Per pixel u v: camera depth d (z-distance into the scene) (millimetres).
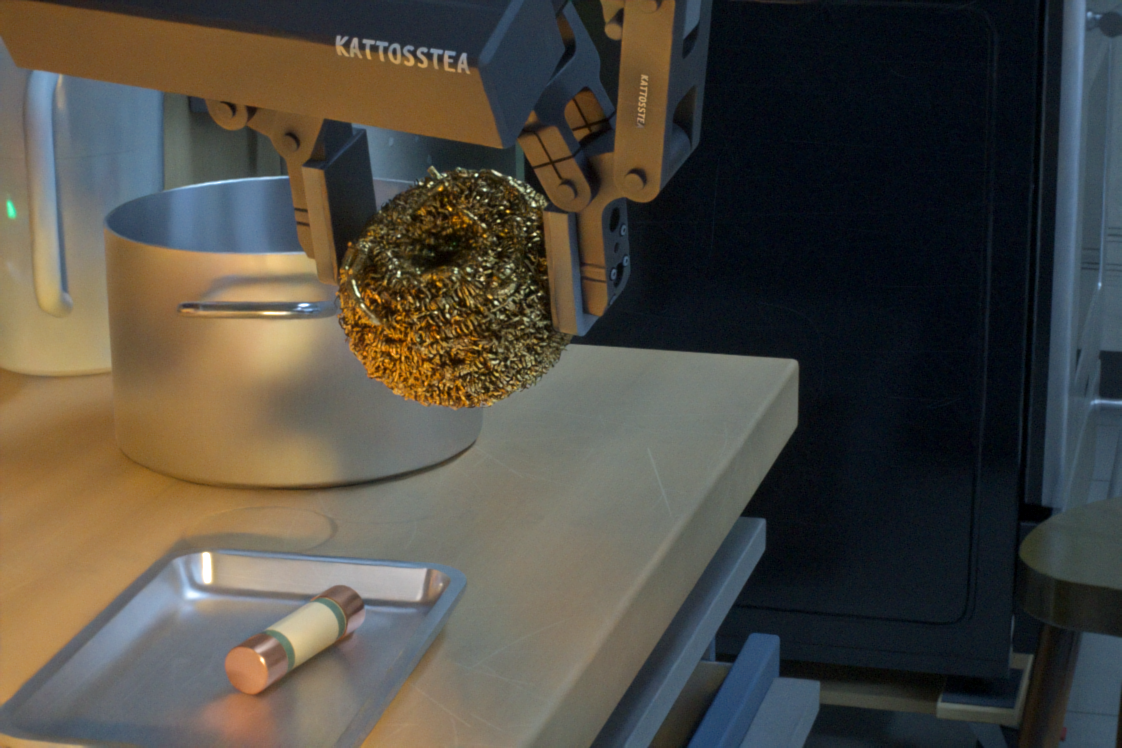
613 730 1105
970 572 2753
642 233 2758
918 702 2849
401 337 587
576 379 1371
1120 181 4345
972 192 2637
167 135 2244
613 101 2726
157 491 1181
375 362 604
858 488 2766
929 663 2798
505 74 463
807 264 2712
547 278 590
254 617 1006
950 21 2593
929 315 2688
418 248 597
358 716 863
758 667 1379
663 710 1159
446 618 965
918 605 2783
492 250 587
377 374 608
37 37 507
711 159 2711
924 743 2995
